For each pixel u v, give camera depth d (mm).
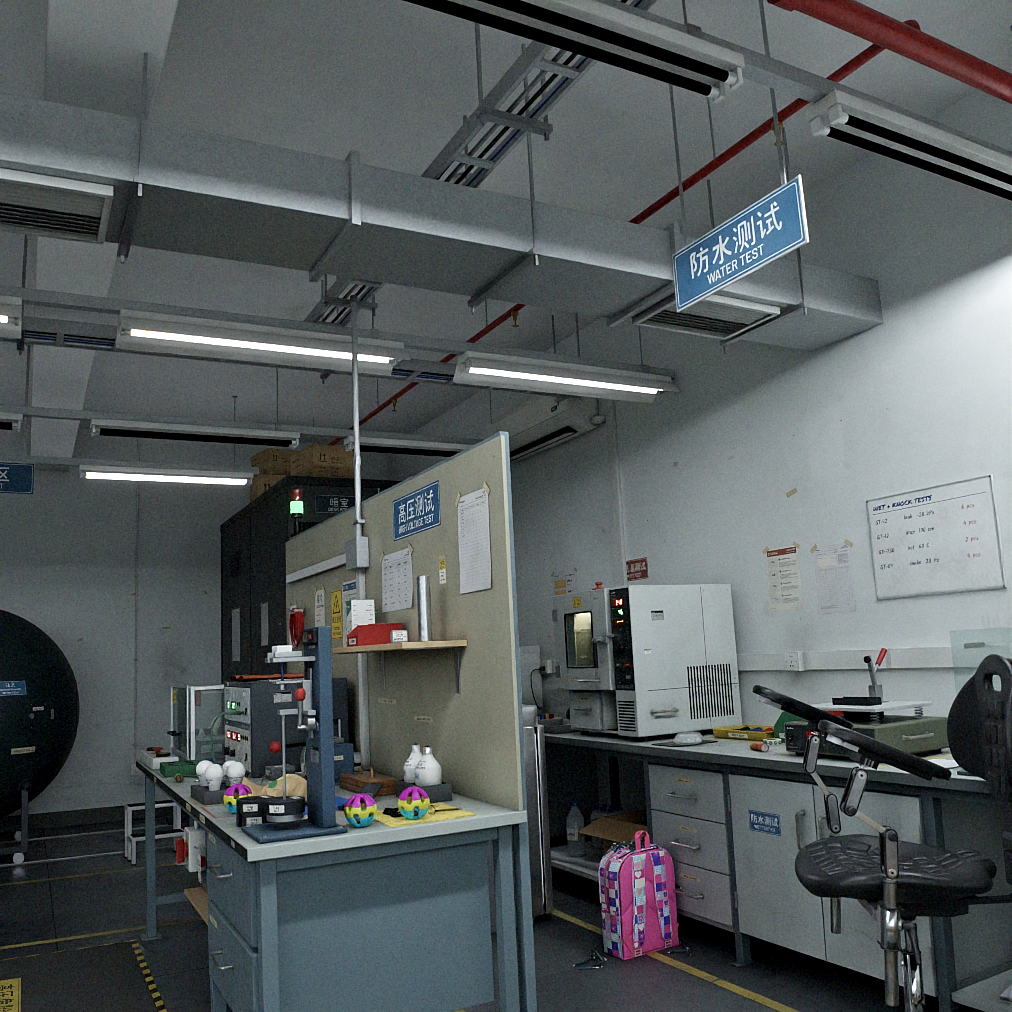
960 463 3382
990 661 2285
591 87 3262
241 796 2552
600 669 4209
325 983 2174
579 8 1945
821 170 3916
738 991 3090
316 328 3966
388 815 2421
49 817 6947
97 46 2340
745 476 4421
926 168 2607
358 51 2998
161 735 7446
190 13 2762
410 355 6138
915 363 3572
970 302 3358
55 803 6990
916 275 3575
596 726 4310
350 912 2231
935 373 3489
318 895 2202
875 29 2316
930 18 2928
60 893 4859
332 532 3954
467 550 2745
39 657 5886
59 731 5890
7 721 5527
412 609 3119
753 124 3541
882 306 3721
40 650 5941
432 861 2353
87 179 2320
